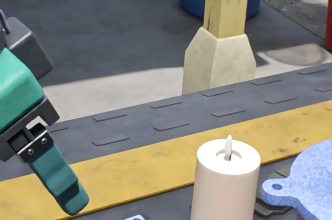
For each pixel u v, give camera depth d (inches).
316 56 121.98
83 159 42.63
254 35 127.53
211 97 51.88
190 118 47.77
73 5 134.35
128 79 112.41
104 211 38.81
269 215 38.98
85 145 44.44
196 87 96.05
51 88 109.02
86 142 44.94
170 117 48.30
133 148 43.82
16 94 19.24
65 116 102.77
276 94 51.32
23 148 20.15
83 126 47.96
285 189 29.17
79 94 107.96
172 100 51.76
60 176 21.30
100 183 40.38
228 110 48.57
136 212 38.87
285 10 137.16
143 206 39.32
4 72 19.33
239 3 91.24
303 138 45.14
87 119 49.32
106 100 106.92
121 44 122.16
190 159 42.70
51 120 20.22
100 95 108.02
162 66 116.44
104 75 113.09
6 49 20.11
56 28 126.02
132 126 47.16
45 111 19.98
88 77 112.33
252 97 51.09
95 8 133.72
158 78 113.13
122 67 115.52
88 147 44.06
